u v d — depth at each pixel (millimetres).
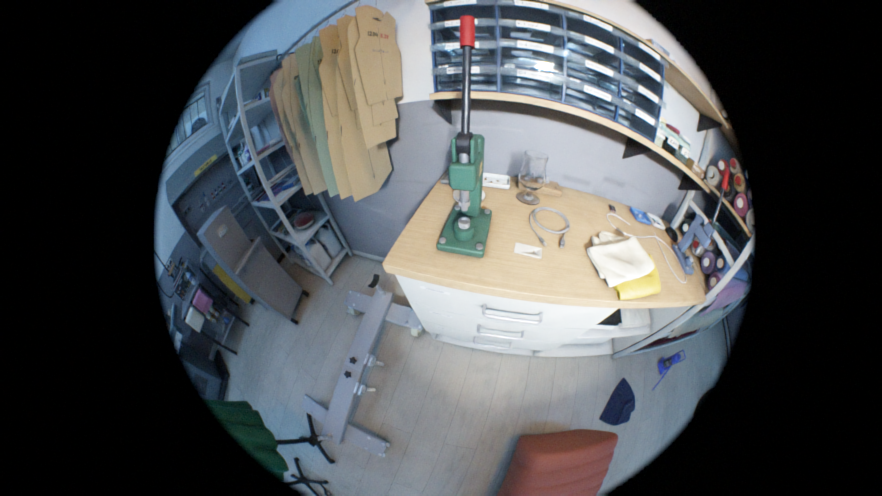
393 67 407
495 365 910
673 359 370
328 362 855
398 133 705
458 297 447
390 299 1067
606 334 547
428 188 887
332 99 382
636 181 504
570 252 411
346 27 187
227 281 703
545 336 535
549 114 495
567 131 514
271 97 309
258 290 698
